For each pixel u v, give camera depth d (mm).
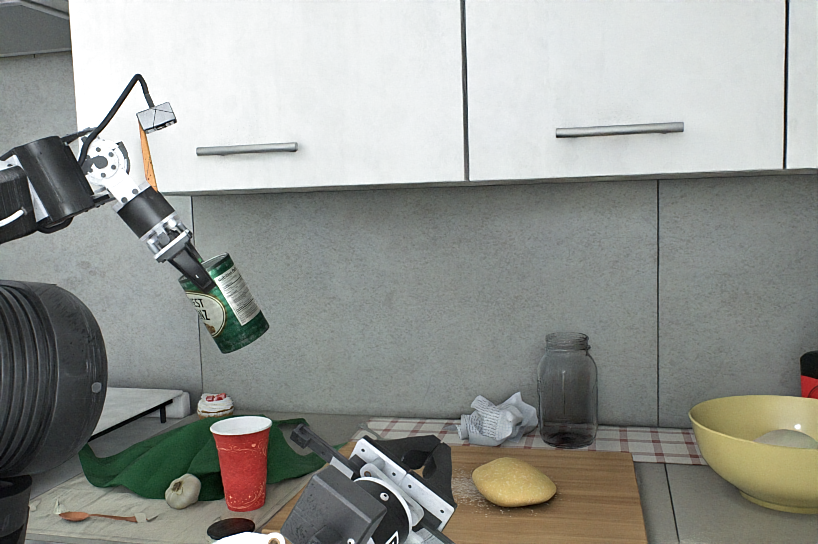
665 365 1313
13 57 1584
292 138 1097
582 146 998
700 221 1275
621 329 1325
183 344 1545
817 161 931
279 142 1102
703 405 1097
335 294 1450
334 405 1473
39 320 399
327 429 1375
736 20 937
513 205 1350
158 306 1550
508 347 1377
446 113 1038
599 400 1346
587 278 1331
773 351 1267
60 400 390
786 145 939
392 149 1061
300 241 1457
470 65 1023
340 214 1432
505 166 1025
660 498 1018
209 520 984
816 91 923
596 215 1316
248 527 946
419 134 1050
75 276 1592
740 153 951
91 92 1170
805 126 930
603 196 1310
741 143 950
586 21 981
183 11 1119
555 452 1159
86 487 1121
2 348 373
